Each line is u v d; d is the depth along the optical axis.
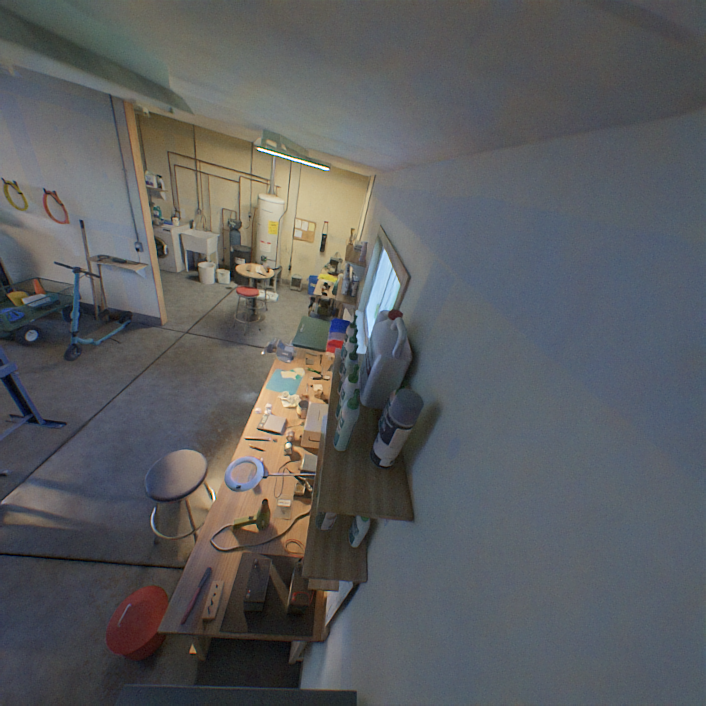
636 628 0.201
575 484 0.265
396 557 0.631
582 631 0.235
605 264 0.279
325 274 5.116
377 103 0.474
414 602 0.514
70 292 3.824
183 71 0.676
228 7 0.290
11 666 1.420
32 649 1.478
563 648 0.247
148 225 3.393
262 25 0.309
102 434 2.538
